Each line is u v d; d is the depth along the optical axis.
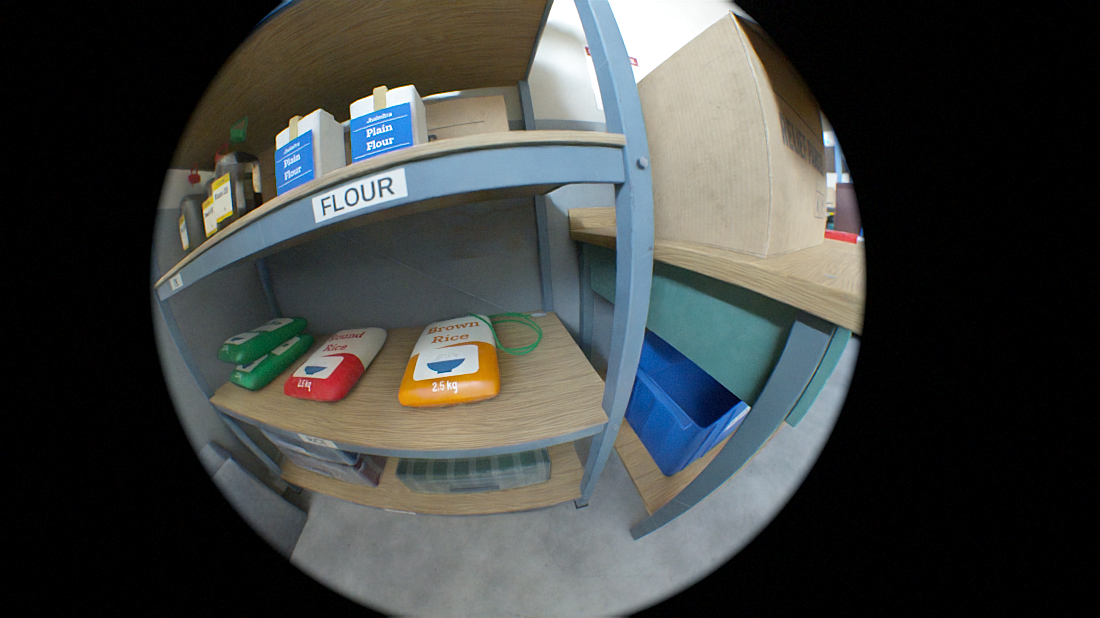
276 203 0.138
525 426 0.282
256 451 0.288
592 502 0.427
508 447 0.269
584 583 0.190
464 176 0.163
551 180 0.171
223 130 0.179
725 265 0.160
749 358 0.150
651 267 0.198
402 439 0.261
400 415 0.311
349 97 0.356
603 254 0.526
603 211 0.617
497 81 0.457
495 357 0.393
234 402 0.236
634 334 0.221
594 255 0.579
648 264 0.197
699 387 0.543
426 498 0.403
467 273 0.662
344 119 0.442
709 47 0.095
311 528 0.249
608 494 0.439
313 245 0.572
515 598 0.174
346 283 0.626
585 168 0.170
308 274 0.597
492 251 0.650
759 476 0.238
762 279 0.116
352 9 0.125
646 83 0.218
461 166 0.160
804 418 0.272
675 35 0.422
